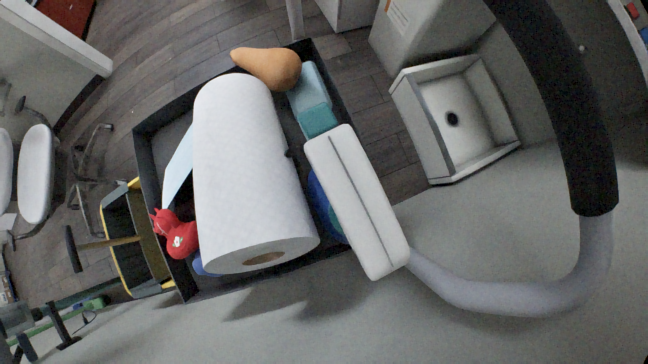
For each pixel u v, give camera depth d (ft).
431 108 2.958
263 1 3.184
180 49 3.152
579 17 0.620
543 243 0.589
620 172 0.395
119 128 3.099
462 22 1.759
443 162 2.447
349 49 3.131
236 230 0.540
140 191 1.887
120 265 1.668
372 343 0.636
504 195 1.313
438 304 0.681
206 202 0.600
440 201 2.097
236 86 0.811
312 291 1.305
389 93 3.100
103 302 2.099
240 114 0.735
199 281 1.170
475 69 2.650
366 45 3.135
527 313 0.239
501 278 0.600
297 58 0.930
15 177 1.176
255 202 0.584
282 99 1.211
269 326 1.010
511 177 1.579
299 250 0.761
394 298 0.870
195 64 3.134
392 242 0.312
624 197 0.293
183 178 0.878
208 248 0.551
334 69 3.116
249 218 0.558
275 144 0.748
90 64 2.463
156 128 1.193
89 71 2.607
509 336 0.354
